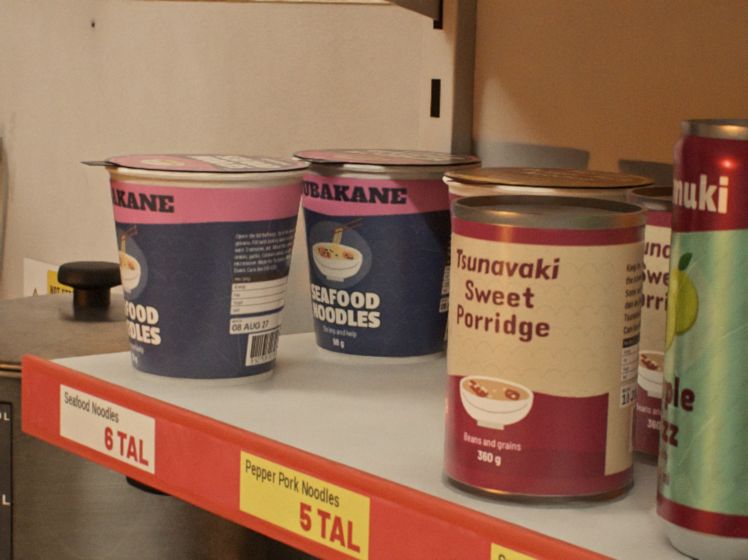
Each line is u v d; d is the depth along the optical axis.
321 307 0.932
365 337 0.919
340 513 0.694
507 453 0.658
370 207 0.900
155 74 1.374
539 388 0.652
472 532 0.633
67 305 1.150
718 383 0.579
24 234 1.563
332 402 0.828
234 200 0.832
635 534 0.627
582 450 0.657
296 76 1.230
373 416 0.801
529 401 0.653
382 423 0.788
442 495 0.672
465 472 0.671
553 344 0.649
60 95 1.495
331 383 0.870
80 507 1.059
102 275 1.136
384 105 1.156
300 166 0.862
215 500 0.764
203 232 0.833
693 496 0.589
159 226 0.836
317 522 0.707
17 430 1.055
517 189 0.801
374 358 0.922
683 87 0.899
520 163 0.997
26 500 1.060
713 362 0.580
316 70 1.211
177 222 0.832
